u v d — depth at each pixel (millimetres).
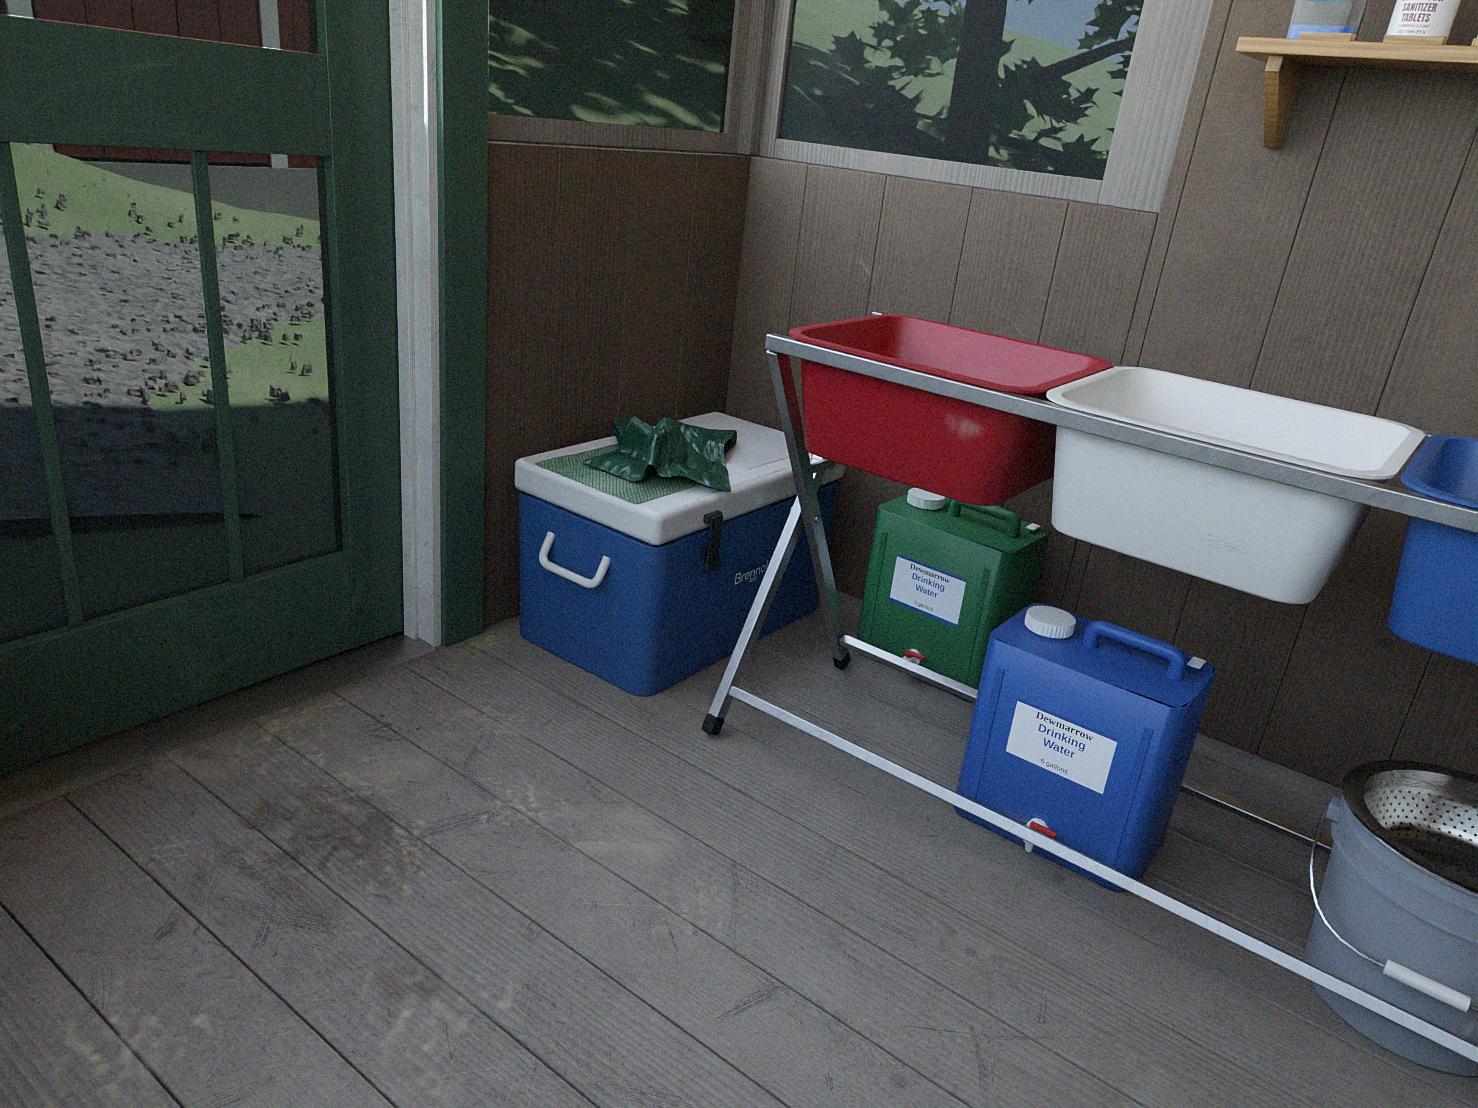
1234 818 1778
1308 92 1670
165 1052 1162
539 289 1949
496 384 1939
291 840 1488
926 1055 1260
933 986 1361
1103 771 1527
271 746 1683
